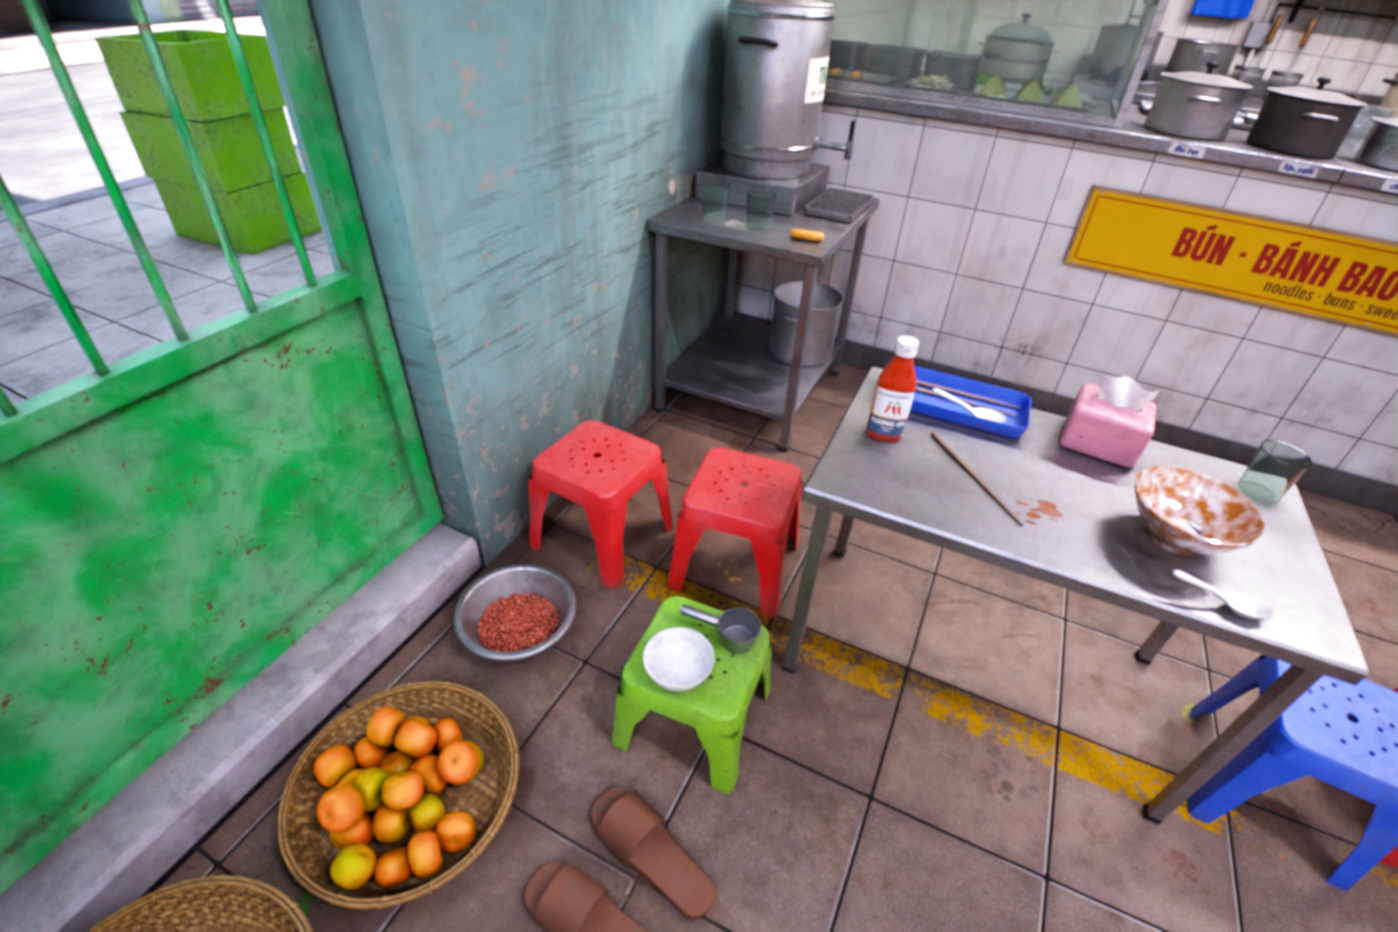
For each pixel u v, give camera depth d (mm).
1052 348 2005
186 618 993
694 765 1163
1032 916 990
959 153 1827
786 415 1838
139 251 786
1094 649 1399
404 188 991
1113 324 1889
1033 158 1753
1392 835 941
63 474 786
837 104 1881
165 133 2446
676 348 2101
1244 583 886
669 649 1098
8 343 2032
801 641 1266
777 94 1613
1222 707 1295
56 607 821
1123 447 1063
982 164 1816
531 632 1350
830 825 1091
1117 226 1743
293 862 949
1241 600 851
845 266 2159
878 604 1476
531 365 1430
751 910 985
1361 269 1550
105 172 728
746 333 2238
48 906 845
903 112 1815
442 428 1285
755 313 2409
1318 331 1667
